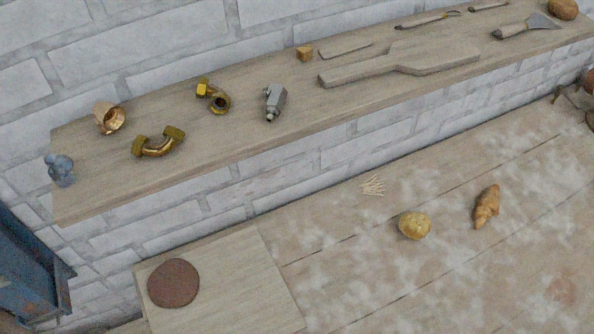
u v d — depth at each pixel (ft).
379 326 2.753
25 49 1.627
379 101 1.966
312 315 2.840
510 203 3.340
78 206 1.639
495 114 4.056
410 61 2.063
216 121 1.923
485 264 2.993
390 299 2.879
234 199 3.166
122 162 1.789
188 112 1.978
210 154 1.789
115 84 2.001
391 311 2.819
